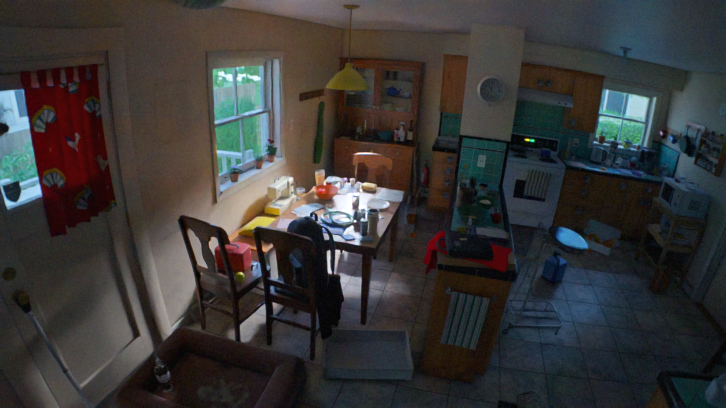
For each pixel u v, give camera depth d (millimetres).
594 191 4370
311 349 2508
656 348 2598
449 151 4695
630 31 1990
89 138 1699
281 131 3866
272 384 2057
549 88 4371
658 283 3308
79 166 1622
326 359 2509
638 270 3808
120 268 2051
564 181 4450
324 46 4581
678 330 2785
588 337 2795
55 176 1495
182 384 2055
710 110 3248
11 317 1350
